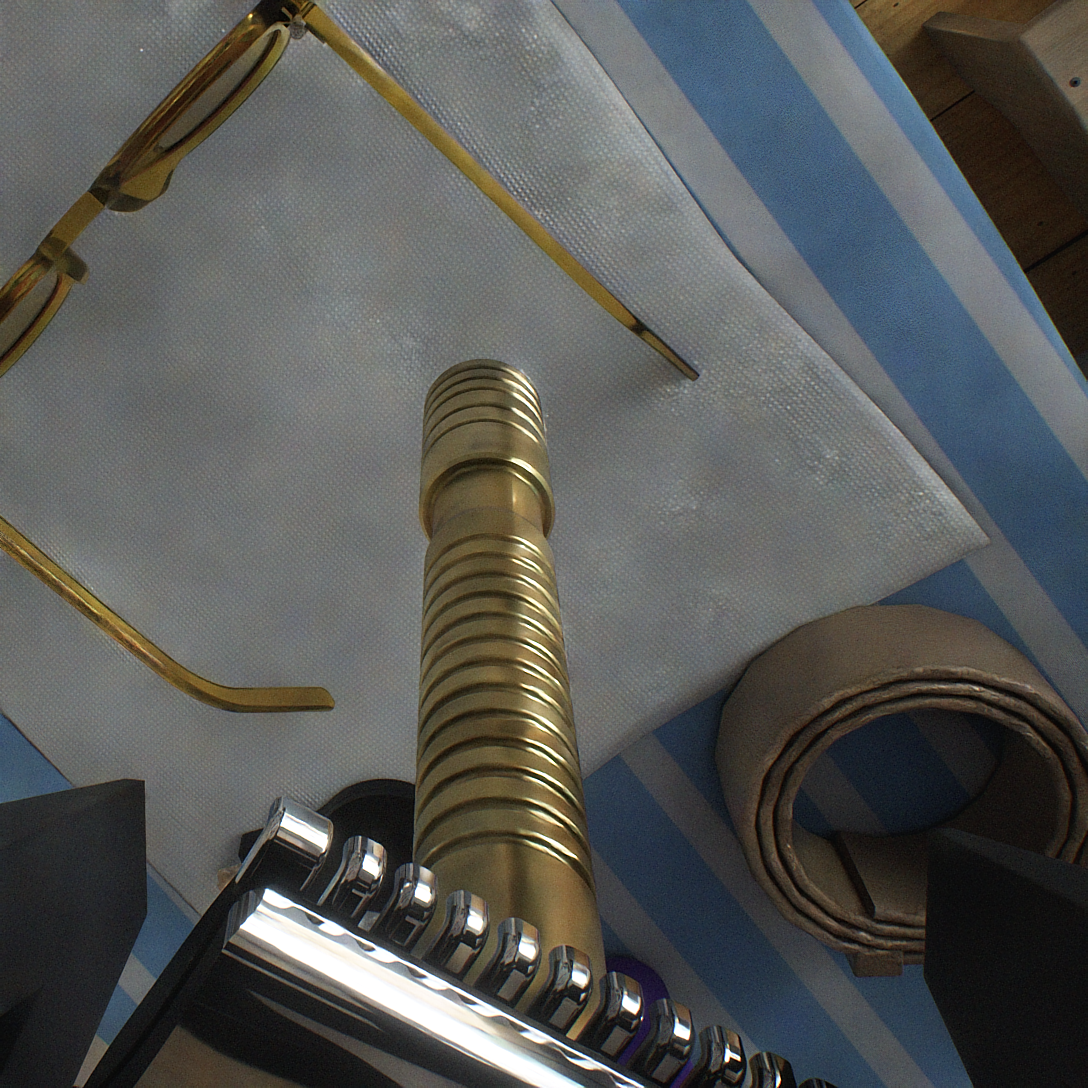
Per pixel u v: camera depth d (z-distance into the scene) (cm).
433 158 33.7
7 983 7.9
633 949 39.8
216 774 39.8
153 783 40.2
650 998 37.7
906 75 113.5
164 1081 6.8
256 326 35.6
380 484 36.4
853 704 32.9
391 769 38.9
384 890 38.6
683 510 35.5
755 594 35.8
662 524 35.7
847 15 31.8
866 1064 39.8
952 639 33.5
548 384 35.0
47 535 38.3
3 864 7.9
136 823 9.9
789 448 34.6
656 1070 7.0
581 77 32.6
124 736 39.9
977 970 8.2
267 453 36.6
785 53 32.1
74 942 8.8
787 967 39.2
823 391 34.0
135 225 35.3
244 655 38.5
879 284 33.3
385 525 36.8
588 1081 6.9
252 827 40.2
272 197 34.6
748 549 35.5
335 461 36.4
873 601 35.4
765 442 34.6
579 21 32.5
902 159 32.4
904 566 35.1
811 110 32.4
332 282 35.0
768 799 34.0
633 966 38.9
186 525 37.6
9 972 7.9
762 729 34.2
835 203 32.9
